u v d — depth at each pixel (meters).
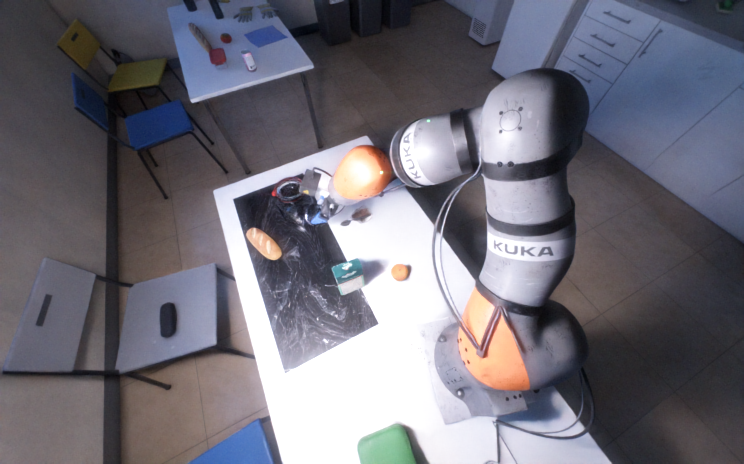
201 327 1.212
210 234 2.010
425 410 0.806
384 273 1.034
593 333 1.584
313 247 1.099
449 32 3.493
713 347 1.528
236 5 2.345
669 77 1.809
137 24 2.812
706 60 1.640
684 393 1.420
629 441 1.326
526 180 0.377
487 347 0.488
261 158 2.405
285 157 2.403
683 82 1.761
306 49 3.371
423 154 0.507
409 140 0.525
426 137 0.501
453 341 0.781
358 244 1.102
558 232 0.416
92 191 1.969
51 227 1.526
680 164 1.933
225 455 0.977
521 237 0.433
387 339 0.912
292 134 2.559
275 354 0.897
